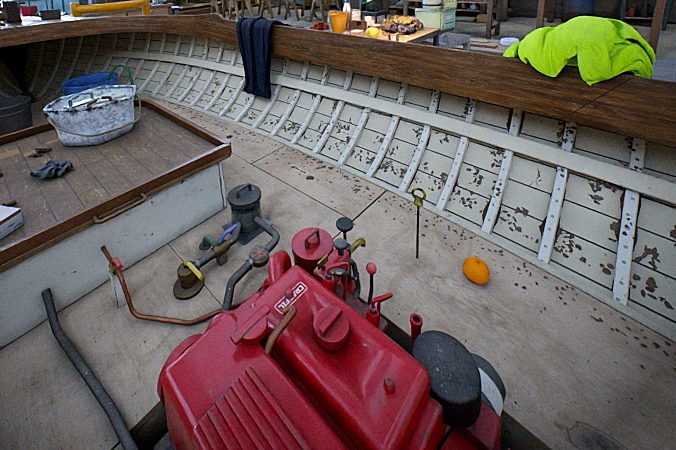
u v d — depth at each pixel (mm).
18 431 697
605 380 716
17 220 901
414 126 1452
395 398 500
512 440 678
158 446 690
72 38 2948
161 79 2605
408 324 822
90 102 1308
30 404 735
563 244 999
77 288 936
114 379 759
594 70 874
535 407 677
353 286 852
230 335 571
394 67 1372
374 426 474
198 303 904
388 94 1579
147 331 847
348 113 1672
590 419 662
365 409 491
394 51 1357
